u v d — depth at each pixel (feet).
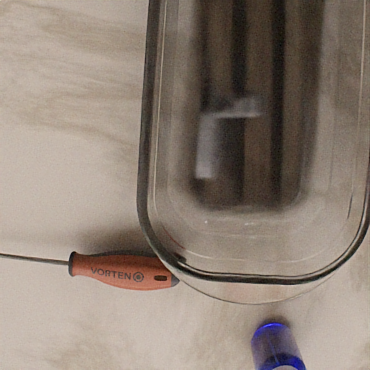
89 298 1.374
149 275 1.275
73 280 1.369
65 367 1.404
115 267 1.278
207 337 1.384
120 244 1.353
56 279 1.369
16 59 1.295
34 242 1.357
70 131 1.317
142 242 1.351
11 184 1.337
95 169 1.329
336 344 1.382
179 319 1.378
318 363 1.390
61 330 1.389
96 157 1.325
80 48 1.289
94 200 1.339
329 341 1.381
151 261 1.286
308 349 1.385
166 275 1.280
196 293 1.367
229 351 1.388
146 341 1.388
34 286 1.373
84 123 1.314
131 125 1.313
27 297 1.378
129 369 1.401
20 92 1.306
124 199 1.337
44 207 1.344
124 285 1.289
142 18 1.277
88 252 1.357
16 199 1.342
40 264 1.364
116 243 1.353
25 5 1.276
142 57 1.290
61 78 1.300
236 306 1.370
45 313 1.383
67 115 1.312
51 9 1.277
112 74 1.297
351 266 1.352
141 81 1.298
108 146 1.320
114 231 1.349
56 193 1.338
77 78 1.299
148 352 1.392
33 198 1.341
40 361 1.403
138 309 1.376
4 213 1.348
